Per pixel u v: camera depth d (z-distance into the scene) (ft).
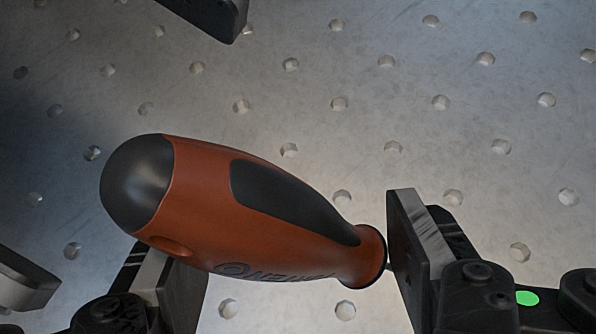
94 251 1.072
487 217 1.027
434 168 1.081
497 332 0.240
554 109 1.113
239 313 0.993
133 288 0.307
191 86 1.223
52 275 0.379
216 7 0.401
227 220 0.298
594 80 1.134
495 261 0.990
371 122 1.140
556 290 0.291
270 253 0.324
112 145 1.175
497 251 0.998
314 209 0.349
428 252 0.316
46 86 1.262
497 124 1.110
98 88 1.245
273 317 0.984
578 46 1.174
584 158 1.061
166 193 0.277
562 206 1.023
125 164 0.278
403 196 0.394
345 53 1.223
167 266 0.328
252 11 1.302
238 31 0.435
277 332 0.972
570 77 1.142
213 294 1.012
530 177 1.054
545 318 0.270
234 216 0.299
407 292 0.364
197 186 0.286
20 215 1.122
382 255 0.430
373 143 1.118
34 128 1.213
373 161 1.100
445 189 1.060
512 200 1.037
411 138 1.115
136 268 0.353
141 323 0.270
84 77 1.263
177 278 0.338
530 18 1.244
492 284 0.275
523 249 1.019
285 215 0.323
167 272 0.321
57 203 1.126
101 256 1.066
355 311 1.011
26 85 1.268
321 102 1.173
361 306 0.978
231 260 0.315
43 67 1.287
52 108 1.247
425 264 0.307
